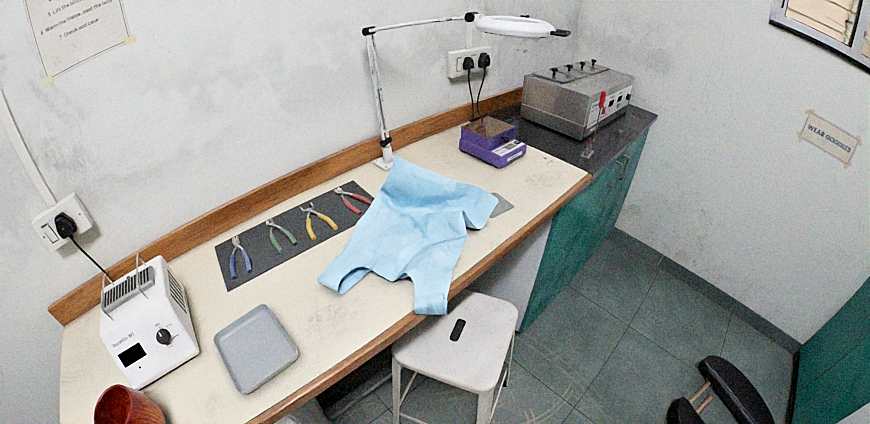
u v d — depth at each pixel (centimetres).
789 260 105.9
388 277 62.7
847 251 77.1
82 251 45.5
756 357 117.0
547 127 119.7
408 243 69.5
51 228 38.9
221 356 46.6
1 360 30.8
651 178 158.0
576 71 119.7
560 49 148.1
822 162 79.8
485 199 74.8
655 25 118.6
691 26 105.6
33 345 39.7
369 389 113.2
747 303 132.4
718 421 97.9
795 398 90.7
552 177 91.9
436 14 90.8
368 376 131.7
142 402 31.9
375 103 93.1
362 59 82.7
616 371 127.4
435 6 88.9
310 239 72.5
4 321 32.0
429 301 54.9
